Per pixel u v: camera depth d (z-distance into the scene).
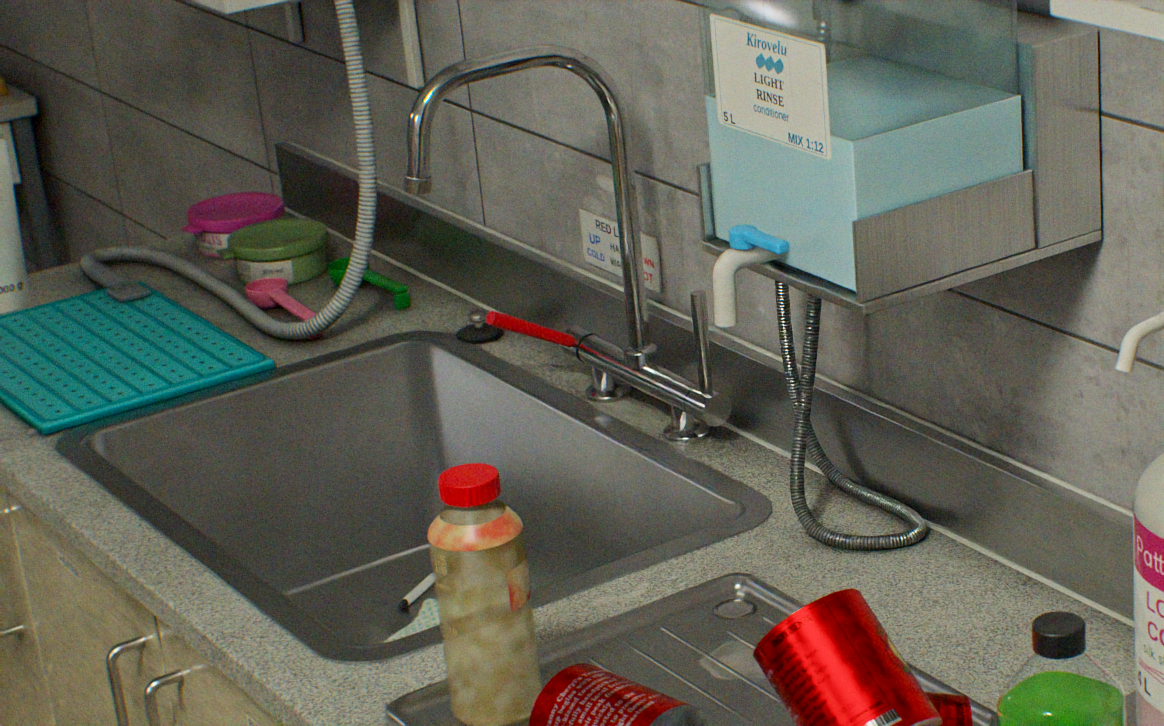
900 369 2.318
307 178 3.254
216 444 2.739
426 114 2.338
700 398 2.480
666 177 2.561
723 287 1.947
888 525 2.316
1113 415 2.084
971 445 2.248
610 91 2.450
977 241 1.953
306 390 2.785
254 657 2.157
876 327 2.330
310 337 2.870
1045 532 2.170
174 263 3.112
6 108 4.040
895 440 2.318
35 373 2.799
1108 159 1.998
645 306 2.549
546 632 2.164
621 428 2.566
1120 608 2.114
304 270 3.055
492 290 2.909
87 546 2.423
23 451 2.622
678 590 2.222
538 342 2.817
